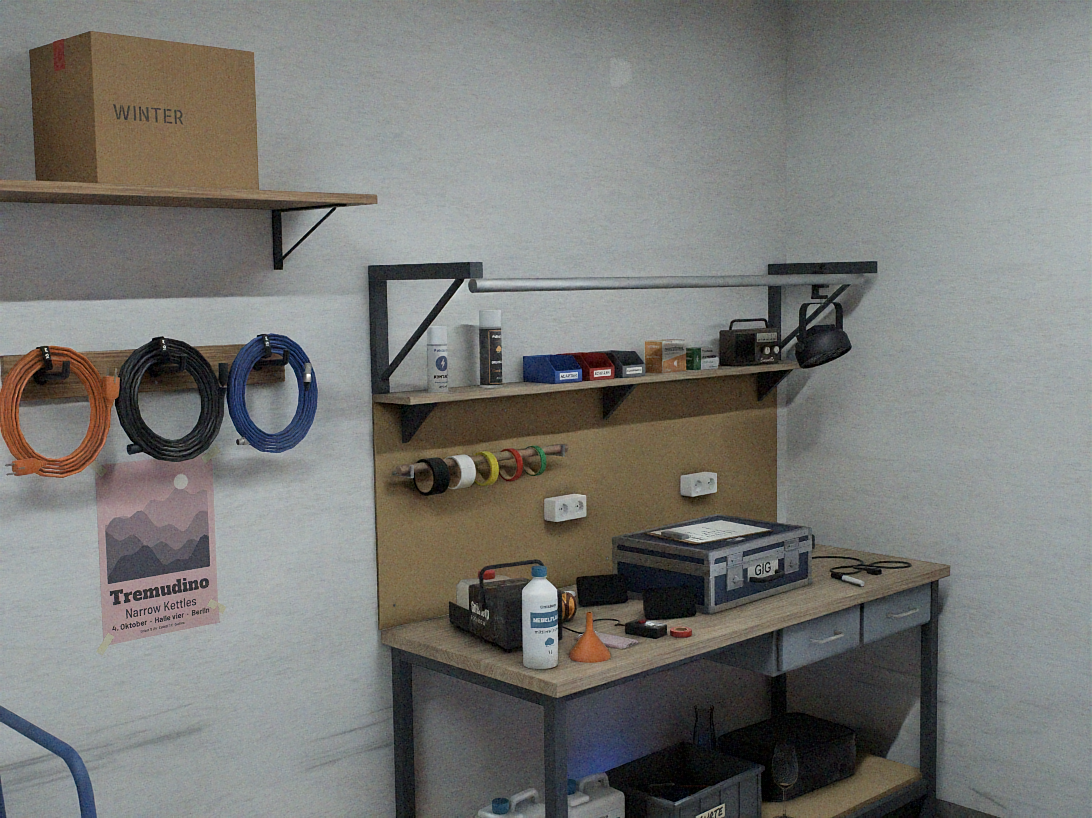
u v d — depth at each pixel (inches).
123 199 111.15
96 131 104.44
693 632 138.08
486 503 150.24
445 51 143.16
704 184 173.64
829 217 180.88
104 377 114.96
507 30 149.00
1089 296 155.49
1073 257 156.53
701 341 175.03
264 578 131.45
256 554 130.67
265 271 129.55
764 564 152.04
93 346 118.05
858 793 164.43
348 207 135.75
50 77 109.00
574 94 156.66
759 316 183.16
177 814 126.37
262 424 130.30
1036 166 159.00
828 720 187.30
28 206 113.39
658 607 143.76
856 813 160.26
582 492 160.71
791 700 191.80
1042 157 158.37
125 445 120.65
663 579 149.65
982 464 167.06
